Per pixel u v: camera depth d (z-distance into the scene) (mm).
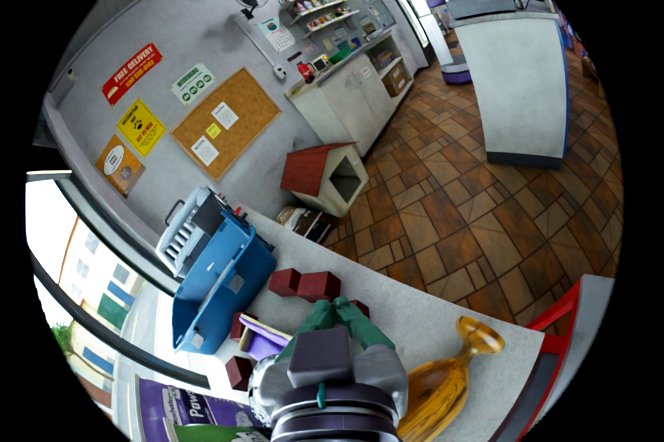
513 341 149
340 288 409
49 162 253
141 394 132
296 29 1745
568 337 82
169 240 769
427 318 265
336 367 73
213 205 785
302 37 1776
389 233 1282
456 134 1428
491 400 112
